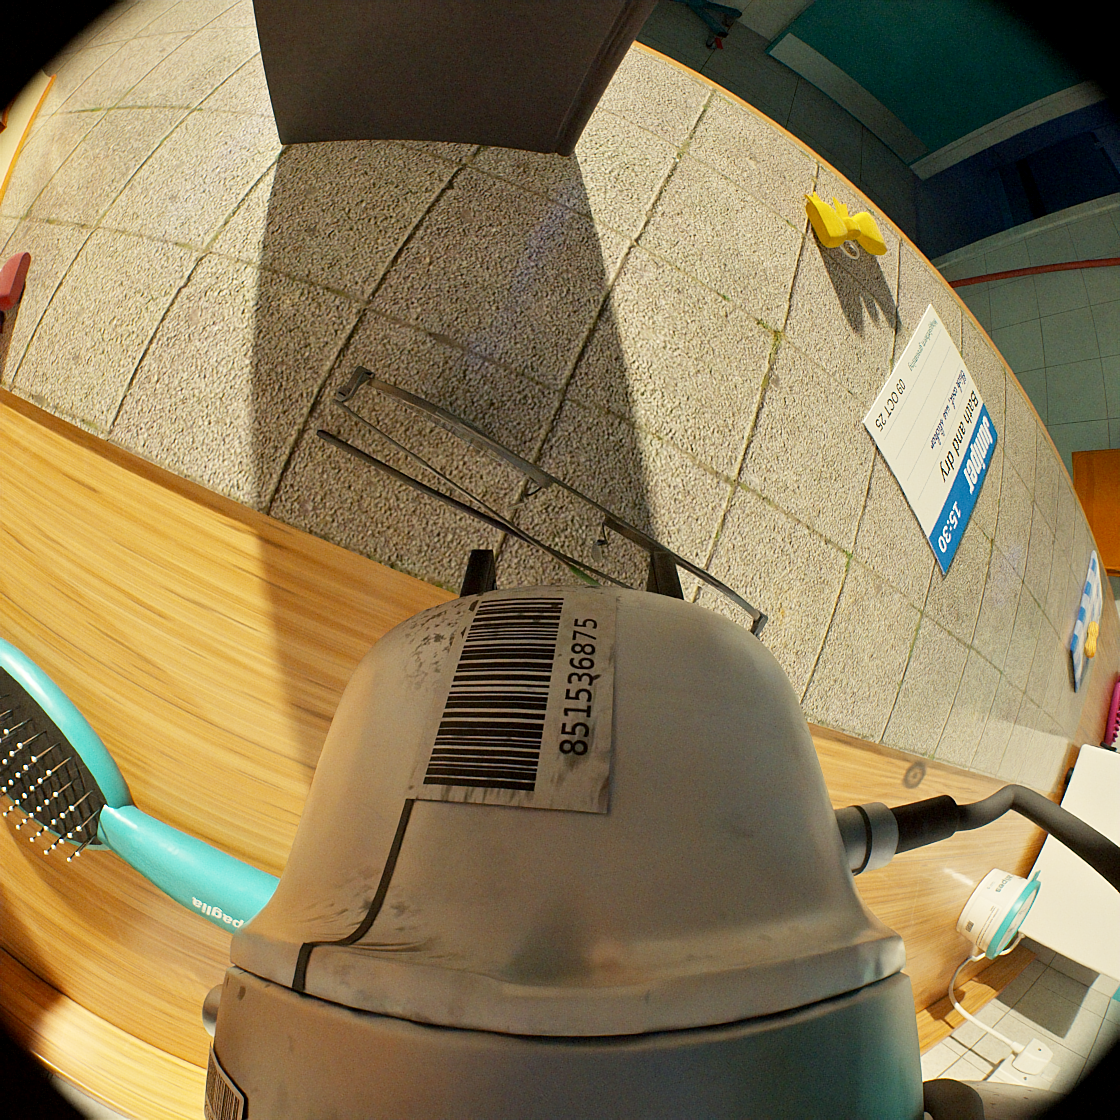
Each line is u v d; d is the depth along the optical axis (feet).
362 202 0.408
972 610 0.729
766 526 0.564
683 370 0.522
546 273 0.472
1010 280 3.091
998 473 0.751
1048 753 1.006
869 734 0.650
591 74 0.323
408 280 0.432
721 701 0.176
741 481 0.550
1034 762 0.957
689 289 0.520
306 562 0.429
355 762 0.165
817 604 0.595
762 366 0.553
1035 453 0.828
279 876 0.426
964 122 3.258
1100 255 1.853
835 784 0.642
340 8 0.186
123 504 0.365
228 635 0.409
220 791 0.407
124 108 0.260
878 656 0.642
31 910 0.285
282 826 0.428
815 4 2.652
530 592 0.217
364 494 0.437
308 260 0.399
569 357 0.485
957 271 3.878
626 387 0.504
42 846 0.314
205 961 0.390
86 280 0.310
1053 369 2.613
